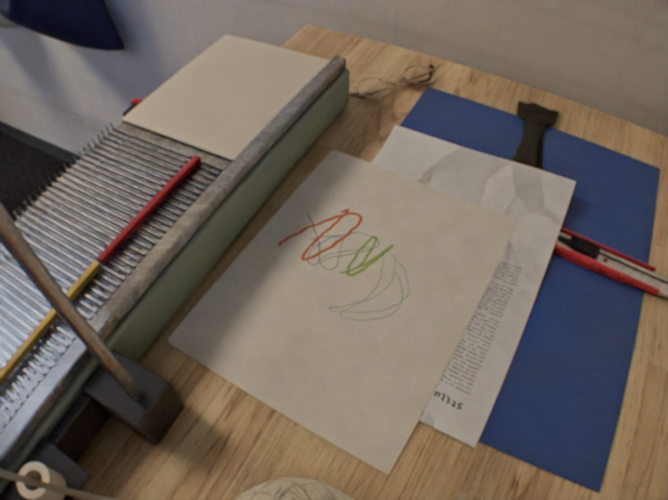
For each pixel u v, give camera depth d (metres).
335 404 0.394
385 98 0.628
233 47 0.603
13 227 0.198
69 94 1.351
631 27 0.562
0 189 1.624
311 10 0.786
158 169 0.474
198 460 0.368
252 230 0.502
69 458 0.318
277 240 0.493
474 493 0.350
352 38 0.718
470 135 0.583
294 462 0.367
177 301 0.435
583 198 0.523
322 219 0.507
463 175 0.539
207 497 0.351
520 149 0.561
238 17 0.867
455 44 0.712
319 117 0.554
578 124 0.600
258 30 0.869
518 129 0.591
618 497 0.341
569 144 0.575
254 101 0.534
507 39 0.666
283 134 0.507
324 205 0.518
